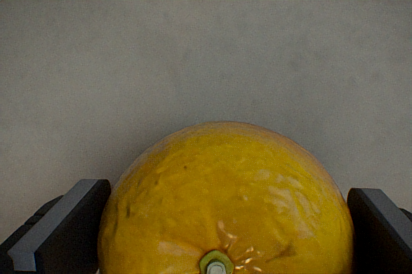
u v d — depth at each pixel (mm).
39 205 134
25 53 133
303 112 120
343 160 119
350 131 119
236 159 77
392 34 116
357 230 90
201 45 124
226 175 76
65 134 132
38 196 134
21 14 132
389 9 116
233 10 122
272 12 120
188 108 126
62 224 76
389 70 116
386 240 74
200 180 76
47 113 133
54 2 131
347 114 119
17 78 134
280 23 120
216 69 124
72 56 130
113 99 129
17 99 134
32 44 132
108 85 129
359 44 117
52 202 94
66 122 132
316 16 119
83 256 85
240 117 123
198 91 125
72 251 79
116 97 129
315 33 119
